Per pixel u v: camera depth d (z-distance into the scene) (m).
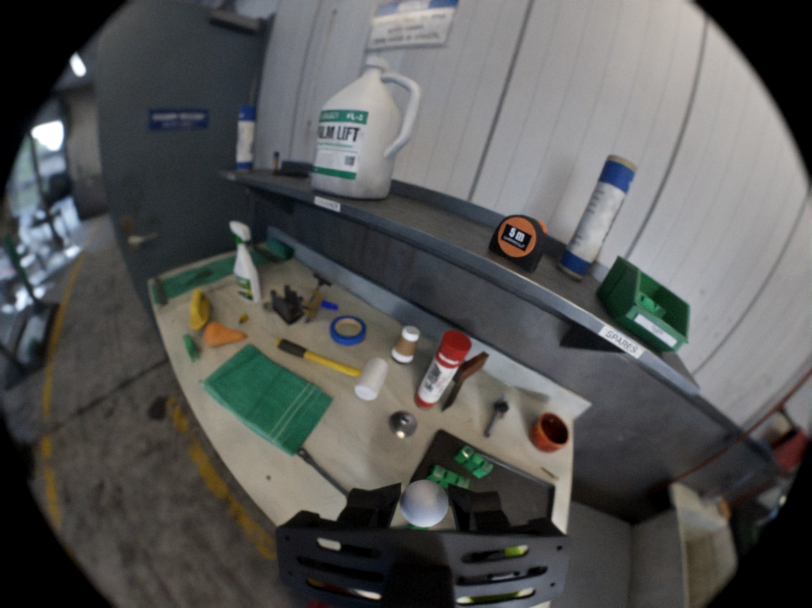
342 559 0.065
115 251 1.783
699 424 0.322
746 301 0.190
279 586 0.457
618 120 0.255
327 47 0.457
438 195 0.541
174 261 0.812
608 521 0.435
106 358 0.842
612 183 0.232
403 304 0.743
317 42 0.457
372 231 0.707
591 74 0.233
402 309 0.754
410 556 0.065
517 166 0.420
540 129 0.355
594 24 0.158
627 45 0.150
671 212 0.268
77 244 1.519
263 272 0.811
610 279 0.276
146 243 0.640
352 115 0.285
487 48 0.304
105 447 0.486
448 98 0.414
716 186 0.176
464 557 0.092
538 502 0.351
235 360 0.455
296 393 0.451
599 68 0.216
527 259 0.264
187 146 0.601
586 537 0.395
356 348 0.632
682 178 0.224
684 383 0.162
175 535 0.422
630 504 0.541
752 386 0.191
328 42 0.445
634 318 0.196
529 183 0.424
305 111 0.624
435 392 0.471
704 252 0.244
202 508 0.593
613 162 0.221
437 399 0.502
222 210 0.944
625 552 0.320
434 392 0.471
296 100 0.618
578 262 0.311
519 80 0.318
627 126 0.250
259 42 0.516
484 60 0.325
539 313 0.536
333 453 0.382
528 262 0.264
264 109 0.718
